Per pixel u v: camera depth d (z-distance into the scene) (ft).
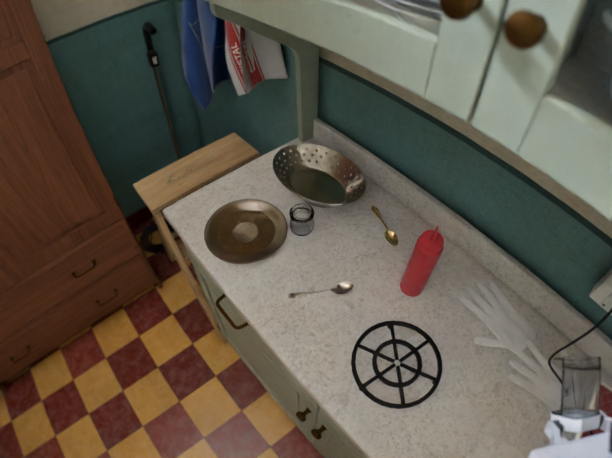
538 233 2.293
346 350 2.372
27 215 3.576
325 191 3.198
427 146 2.728
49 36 3.835
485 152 2.332
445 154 2.627
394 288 2.654
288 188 2.977
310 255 2.837
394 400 2.160
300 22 1.470
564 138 0.882
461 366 2.277
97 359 5.240
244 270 2.755
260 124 4.641
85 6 3.904
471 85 1.037
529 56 0.838
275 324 2.489
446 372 2.257
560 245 2.185
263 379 4.373
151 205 3.983
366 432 2.044
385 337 2.423
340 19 1.294
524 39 0.731
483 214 2.624
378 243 2.904
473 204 2.656
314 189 3.213
